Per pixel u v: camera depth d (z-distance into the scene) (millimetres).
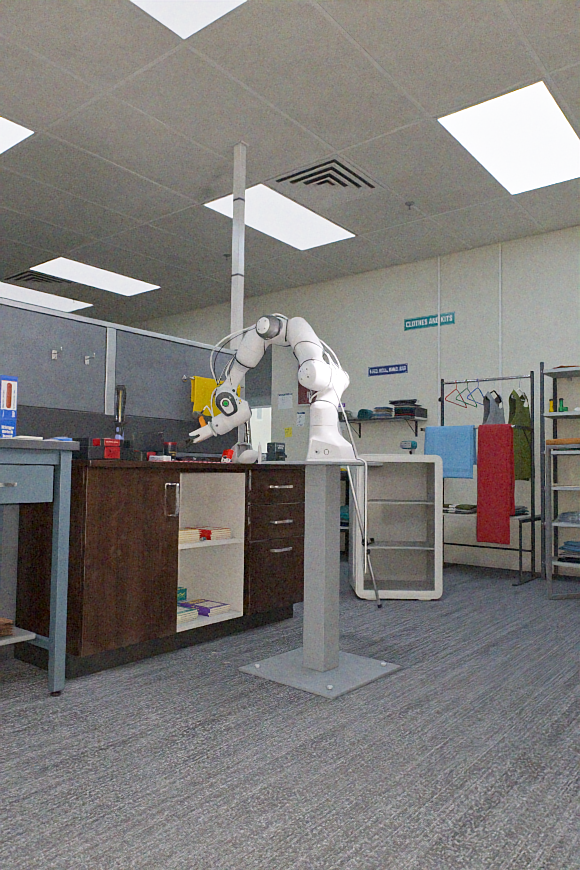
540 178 4084
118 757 1674
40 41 2849
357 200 4476
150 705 2045
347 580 4434
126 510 2409
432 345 5590
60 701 2069
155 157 3897
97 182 4249
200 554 3128
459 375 5417
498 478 4428
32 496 2069
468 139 3618
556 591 4126
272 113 3399
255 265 5929
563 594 3889
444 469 4689
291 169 4024
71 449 2151
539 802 1474
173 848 1276
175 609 2588
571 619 3336
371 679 2299
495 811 1432
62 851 1261
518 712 2028
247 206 4580
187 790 1507
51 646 2124
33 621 2454
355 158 3876
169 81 3130
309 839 1314
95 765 1628
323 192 4322
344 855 1261
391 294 5879
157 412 3139
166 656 2581
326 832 1340
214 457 3130
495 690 2230
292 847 1285
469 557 5279
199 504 3150
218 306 7325
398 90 3179
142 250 5563
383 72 3034
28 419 2605
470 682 2312
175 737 1804
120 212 4743
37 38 2829
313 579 2416
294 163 3949
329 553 2412
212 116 3436
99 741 1771
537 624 3215
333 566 2429
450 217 4752
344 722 1928
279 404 6669
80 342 2807
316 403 2456
